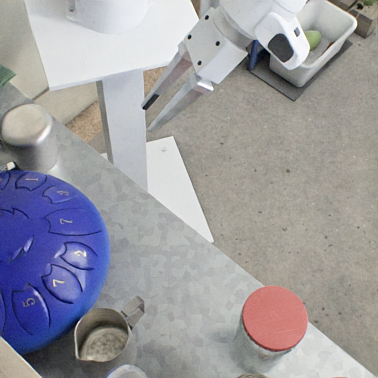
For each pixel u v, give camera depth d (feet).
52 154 3.500
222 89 7.572
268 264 6.405
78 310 2.843
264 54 7.787
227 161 7.034
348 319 6.150
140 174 5.855
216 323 3.185
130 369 2.261
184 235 3.432
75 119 7.225
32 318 2.729
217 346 3.125
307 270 6.394
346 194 6.889
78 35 3.992
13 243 2.785
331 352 3.142
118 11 3.894
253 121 7.345
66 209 2.963
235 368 3.075
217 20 2.261
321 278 6.357
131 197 3.539
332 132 7.318
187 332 3.153
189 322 3.180
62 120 7.013
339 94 7.620
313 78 7.706
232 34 2.251
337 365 3.111
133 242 3.395
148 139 7.135
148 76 7.616
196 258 3.365
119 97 4.709
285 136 7.256
